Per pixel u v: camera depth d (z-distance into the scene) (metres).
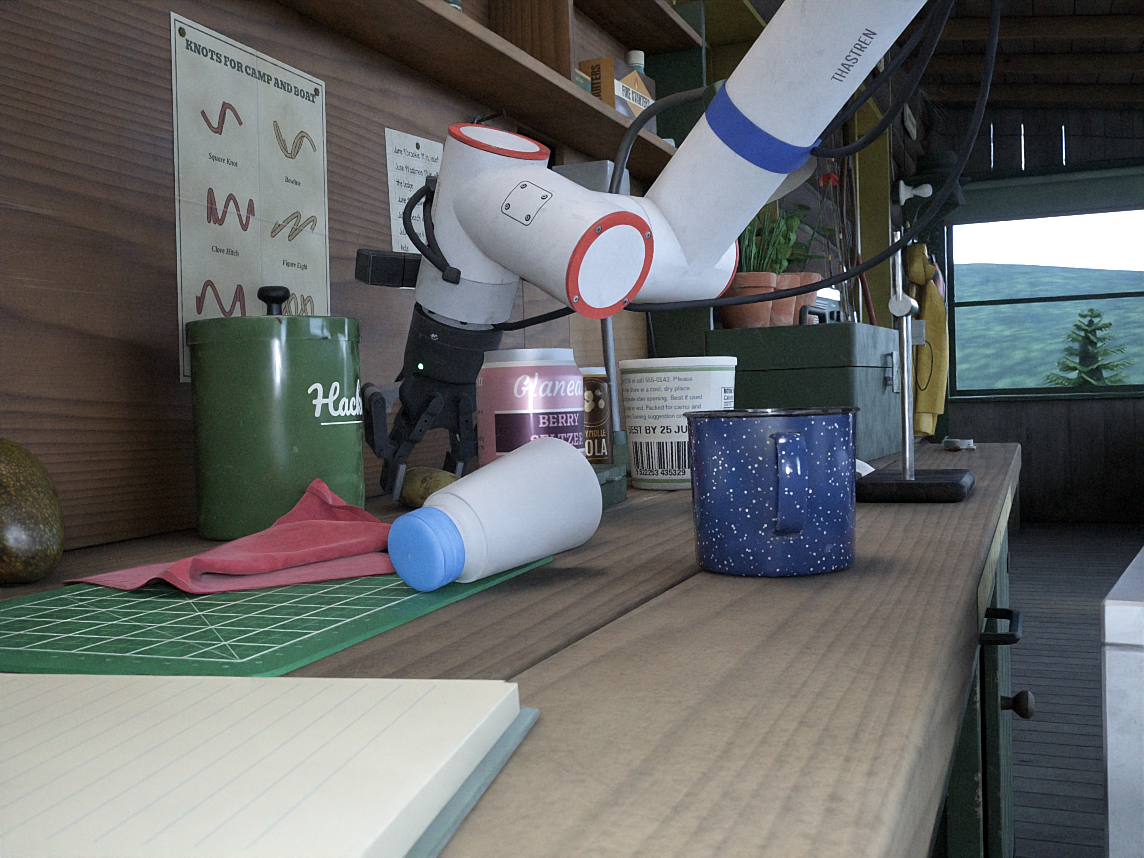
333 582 0.578
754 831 0.241
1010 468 1.234
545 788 0.272
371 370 1.111
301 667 0.405
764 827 0.243
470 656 0.414
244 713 0.297
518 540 0.554
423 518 0.528
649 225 0.826
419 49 1.127
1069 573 5.116
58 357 0.758
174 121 0.863
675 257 0.845
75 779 0.248
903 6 0.733
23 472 0.623
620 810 0.256
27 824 0.222
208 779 0.245
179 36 0.870
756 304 2.171
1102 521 6.820
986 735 1.294
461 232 0.859
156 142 0.846
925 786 0.308
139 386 0.825
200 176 0.889
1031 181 6.828
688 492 1.053
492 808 0.260
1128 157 6.703
